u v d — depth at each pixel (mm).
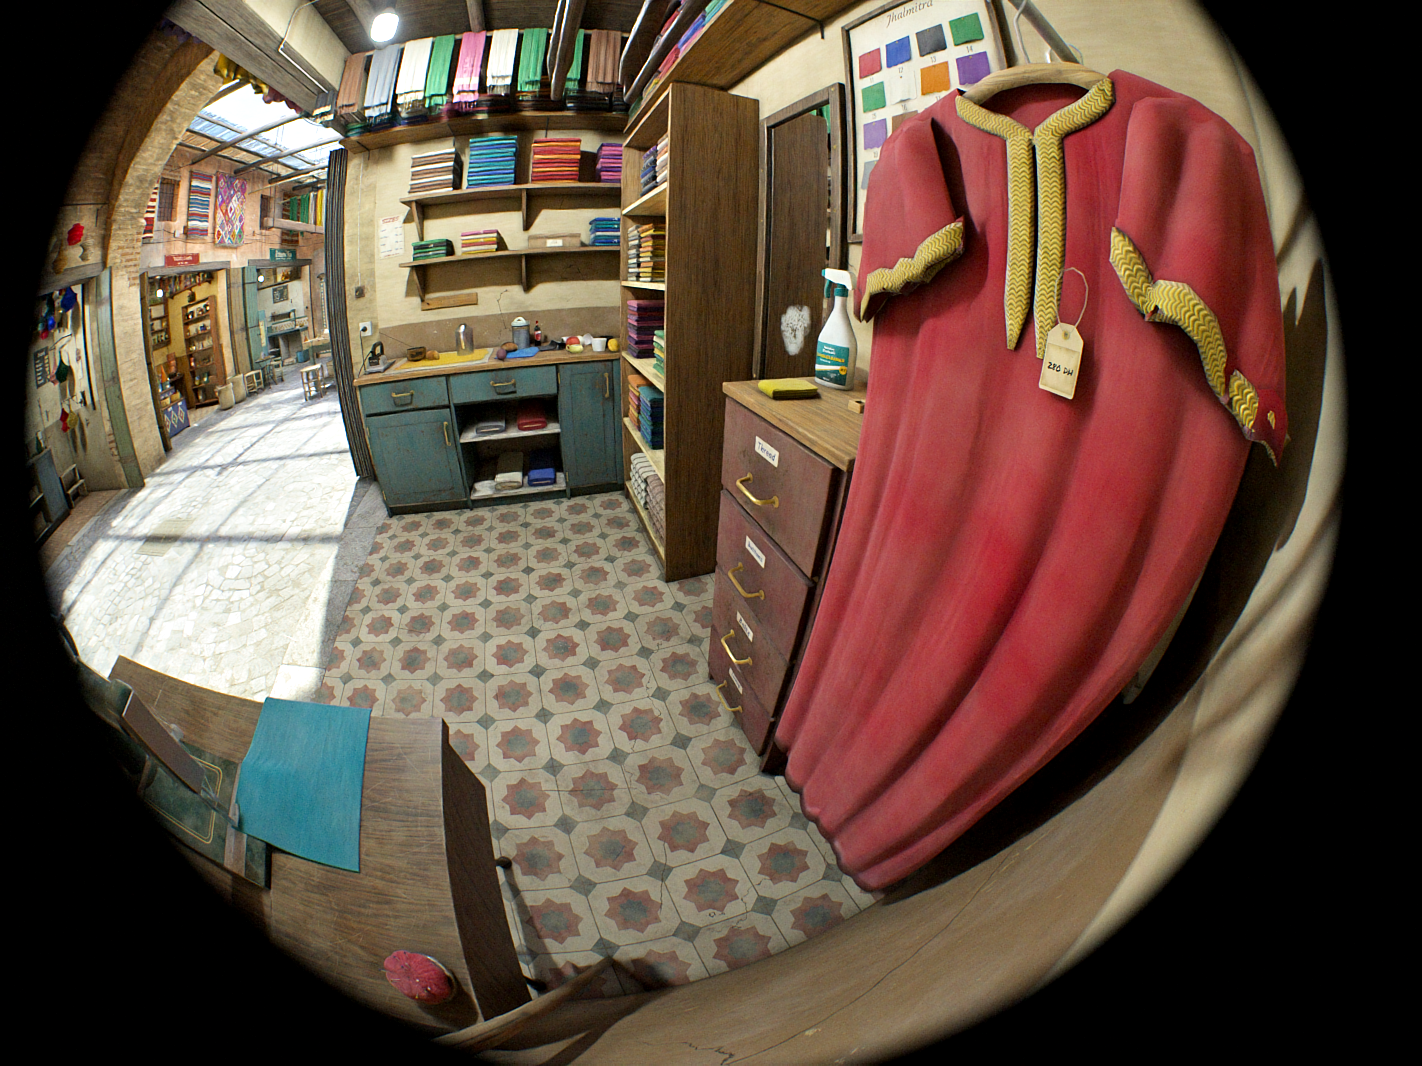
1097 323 193
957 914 130
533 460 2585
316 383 4628
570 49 179
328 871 120
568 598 1650
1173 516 137
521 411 2402
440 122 1668
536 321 2415
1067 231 198
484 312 2394
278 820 136
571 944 382
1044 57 334
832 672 541
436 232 2113
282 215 5180
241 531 1570
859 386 968
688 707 1172
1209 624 127
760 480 824
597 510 2333
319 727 301
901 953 111
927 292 355
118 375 1116
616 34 1427
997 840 288
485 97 1715
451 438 2053
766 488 804
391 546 1812
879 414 448
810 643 616
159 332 2964
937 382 350
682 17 151
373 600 1426
